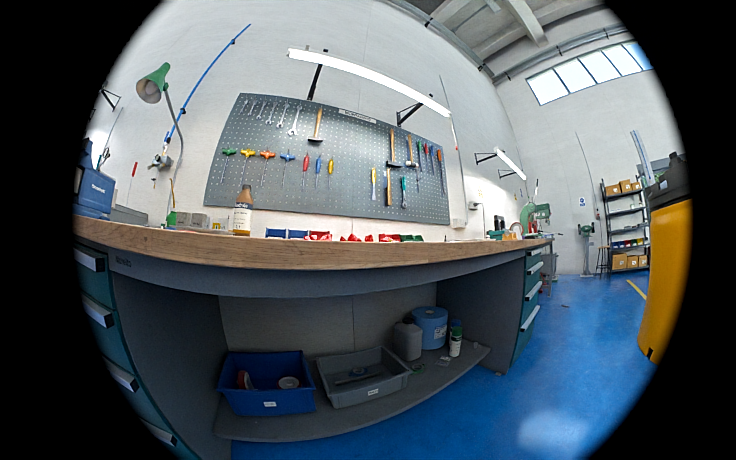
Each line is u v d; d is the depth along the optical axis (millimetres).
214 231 377
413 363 832
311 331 891
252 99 807
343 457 262
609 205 1611
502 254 589
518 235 1119
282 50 917
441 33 2963
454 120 1969
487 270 992
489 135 2572
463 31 3247
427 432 407
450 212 1626
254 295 204
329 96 1124
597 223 1920
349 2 1420
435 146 1628
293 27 957
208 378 272
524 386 507
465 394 627
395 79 908
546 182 3169
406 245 296
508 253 626
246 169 797
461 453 236
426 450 297
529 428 210
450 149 1787
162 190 476
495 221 1646
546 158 3102
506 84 3748
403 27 1957
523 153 3705
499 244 487
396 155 1352
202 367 271
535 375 548
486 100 3047
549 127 2861
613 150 1306
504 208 2406
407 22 2115
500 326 831
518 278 796
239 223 565
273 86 897
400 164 1303
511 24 2205
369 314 1096
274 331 779
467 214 1740
